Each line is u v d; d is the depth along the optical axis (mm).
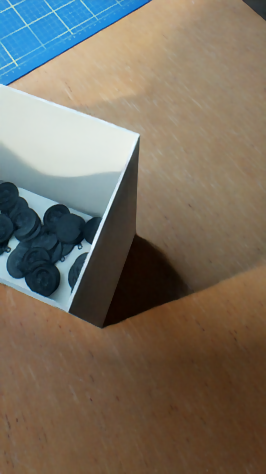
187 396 455
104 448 432
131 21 727
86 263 234
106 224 259
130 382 459
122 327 484
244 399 456
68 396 451
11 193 546
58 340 475
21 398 449
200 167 588
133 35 710
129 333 481
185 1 758
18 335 477
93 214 530
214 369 468
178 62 684
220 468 429
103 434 437
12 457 426
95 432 438
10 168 483
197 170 586
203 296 504
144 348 475
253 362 473
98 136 303
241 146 609
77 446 432
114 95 645
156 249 529
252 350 479
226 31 724
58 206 547
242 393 459
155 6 748
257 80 672
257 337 485
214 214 555
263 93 659
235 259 527
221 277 515
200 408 451
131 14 736
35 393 451
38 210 546
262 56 698
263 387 463
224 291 508
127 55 687
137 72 670
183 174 582
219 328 488
